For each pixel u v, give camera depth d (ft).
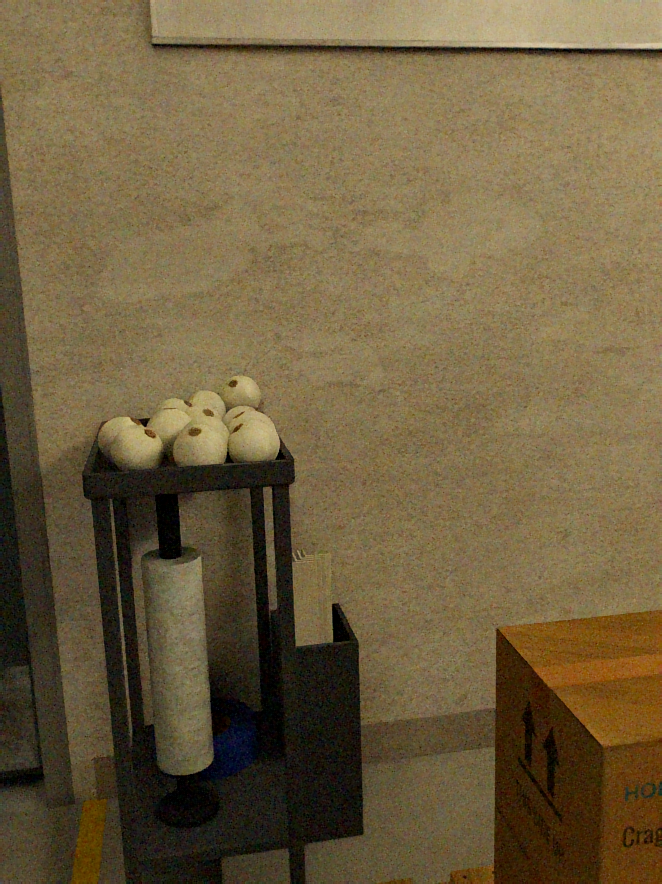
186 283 5.703
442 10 5.619
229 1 5.376
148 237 5.602
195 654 4.870
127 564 5.821
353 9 5.518
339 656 5.539
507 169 5.943
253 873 5.504
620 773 2.922
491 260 6.050
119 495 4.318
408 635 6.507
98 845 5.812
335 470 6.146
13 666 6.377
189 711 4.903
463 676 6.662
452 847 5.687
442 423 6.223
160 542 4.804
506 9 5.691
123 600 5.865
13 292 5.494
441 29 5.641
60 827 6.011
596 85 5.941
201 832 4.985
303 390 5.989
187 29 5.363
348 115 5.680
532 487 6.452
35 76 5.296
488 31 5.698
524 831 3.654
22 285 5.520
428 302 6.027
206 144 5.554
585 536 6.615
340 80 5.627
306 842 5.763
